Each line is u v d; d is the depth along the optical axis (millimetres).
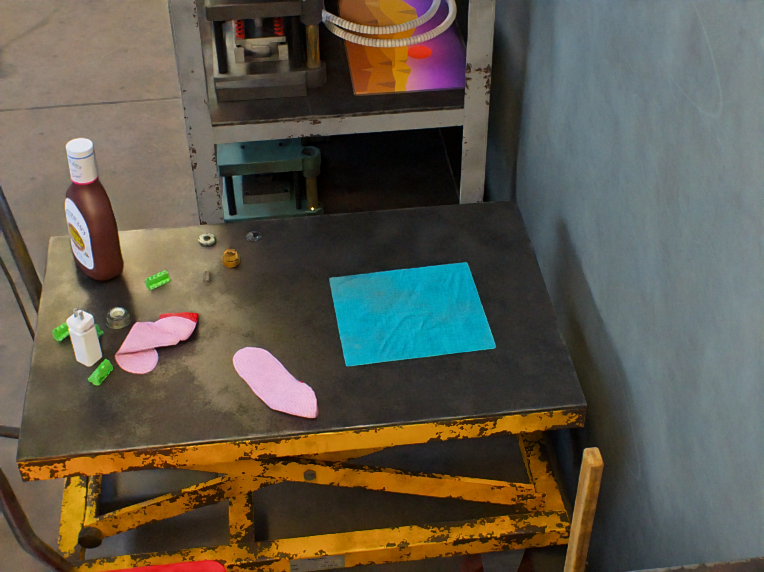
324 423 1641
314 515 2159
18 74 3368
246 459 1654
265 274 1888
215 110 2261
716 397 1370
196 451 1630
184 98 2175
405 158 2823
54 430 1636
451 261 1908
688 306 1439
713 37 1284
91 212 1787
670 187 1467
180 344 1765
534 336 1772
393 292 1850
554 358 1736
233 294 1851
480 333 1776
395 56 2405
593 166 1814
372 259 1914
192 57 2119
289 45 2371
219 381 1706
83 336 1688
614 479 1849
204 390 1692
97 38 3524
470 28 2149
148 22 3597
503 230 1969
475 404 1666
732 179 1265
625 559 1825
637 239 1622
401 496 2191
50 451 1606
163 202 2895
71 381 1708
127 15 3632
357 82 2329
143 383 1704
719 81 1278
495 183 2640
